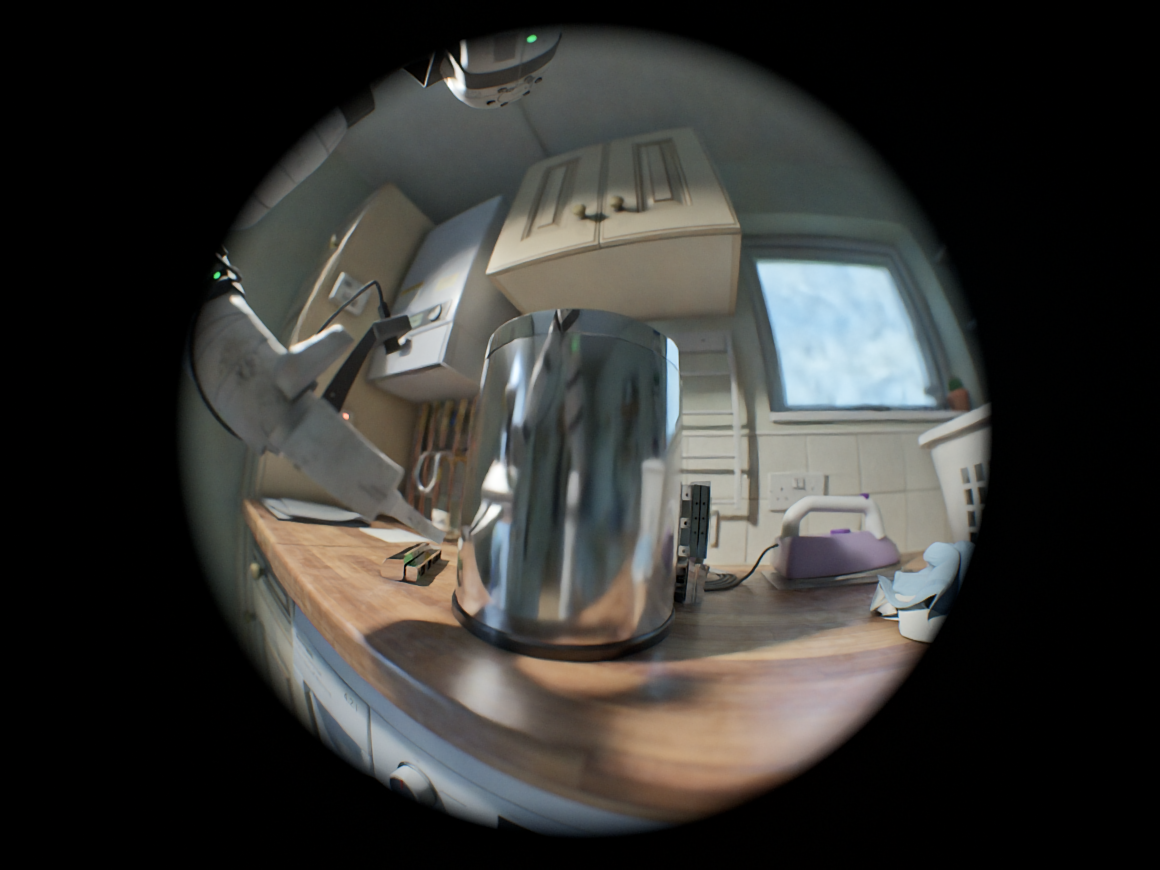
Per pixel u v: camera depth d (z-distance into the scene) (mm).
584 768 81
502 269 652
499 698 128
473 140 878
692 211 497
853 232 697
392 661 137
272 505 411
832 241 760
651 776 73
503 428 250
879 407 585
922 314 572
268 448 141
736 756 76
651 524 238
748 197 817
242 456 633
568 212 625
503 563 217
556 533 215
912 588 157
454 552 537
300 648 213
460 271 750
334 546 355
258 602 355
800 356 766
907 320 619
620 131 847
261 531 295
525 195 730
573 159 721
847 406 665
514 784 105
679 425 294
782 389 751
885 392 627
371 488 162
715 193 490
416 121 724
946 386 476
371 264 770
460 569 251
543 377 248
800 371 757
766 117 626
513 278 683
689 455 663
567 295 745
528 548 214
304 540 324
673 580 264
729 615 282
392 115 661
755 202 801
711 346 719
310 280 731
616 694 144
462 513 272
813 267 801
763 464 625
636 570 222
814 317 770
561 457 229
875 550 334
